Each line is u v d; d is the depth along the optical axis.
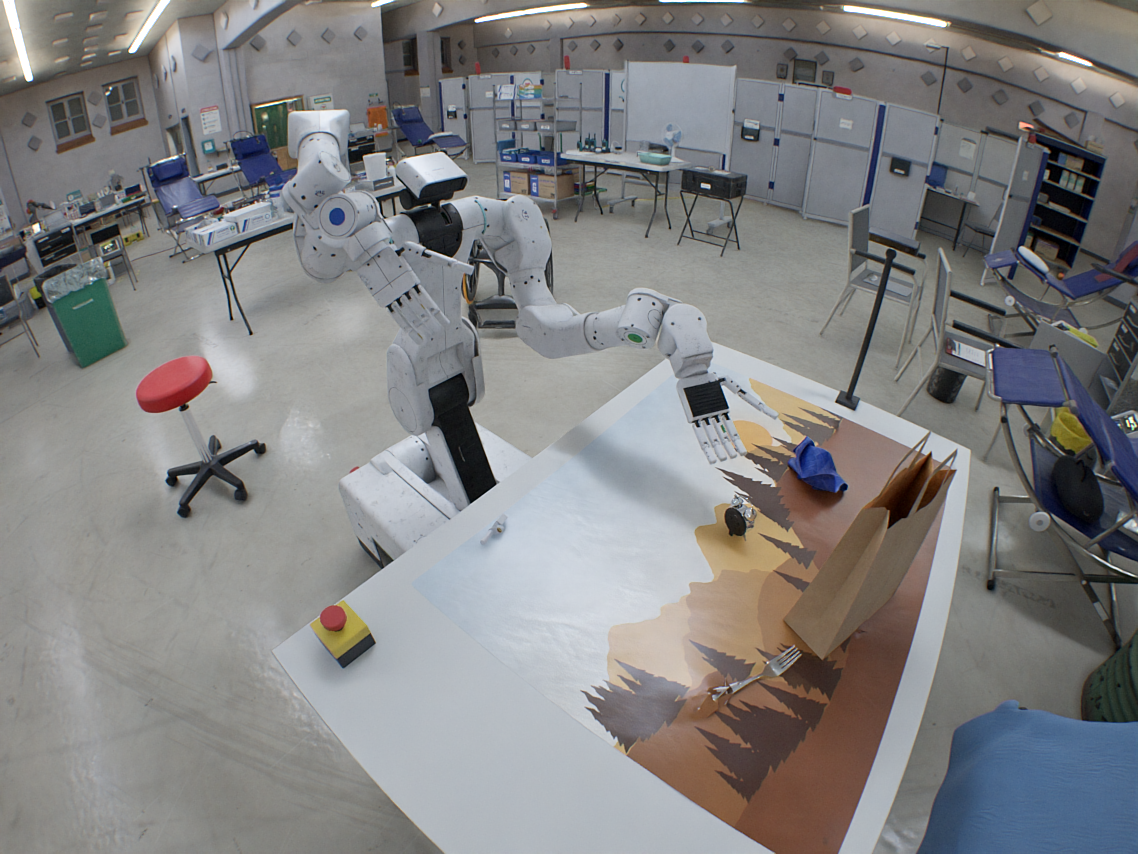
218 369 2.943
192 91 7.700
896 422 1.177
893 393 2.630
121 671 1.303
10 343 3.811
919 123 4.516
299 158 0.770
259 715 1.270
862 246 2.963
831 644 0.671
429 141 7.314
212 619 1.526
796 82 7.056
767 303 3.582
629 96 4.919
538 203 6.033
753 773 0.564
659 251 4.474
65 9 3.937
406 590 0.823
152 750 1.111
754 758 0.581
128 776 1.025
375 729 0.625
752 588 0.811
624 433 1.152
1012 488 1.958
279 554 1.783
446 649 0.736
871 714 0.605
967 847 0.517
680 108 4.642
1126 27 2.872
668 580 0.834
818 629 0.702
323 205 0.744
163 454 2.256
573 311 1.190
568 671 0.707
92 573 1.619
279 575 1.704
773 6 9.649
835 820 0.492
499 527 0.908
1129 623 1.250
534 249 1.155
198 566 1.708
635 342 0.989
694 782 0.563
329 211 0.749
